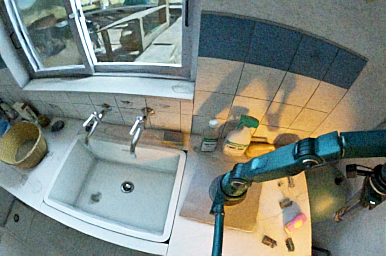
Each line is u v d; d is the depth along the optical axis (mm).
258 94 571
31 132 754
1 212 975
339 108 529
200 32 420
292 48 395
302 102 551
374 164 524
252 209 581
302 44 374
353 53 328
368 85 393
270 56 438
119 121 850
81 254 1003
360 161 638
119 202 822
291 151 311
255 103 609
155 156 825
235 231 537
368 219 446
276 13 328
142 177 931
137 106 731
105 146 836
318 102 530
